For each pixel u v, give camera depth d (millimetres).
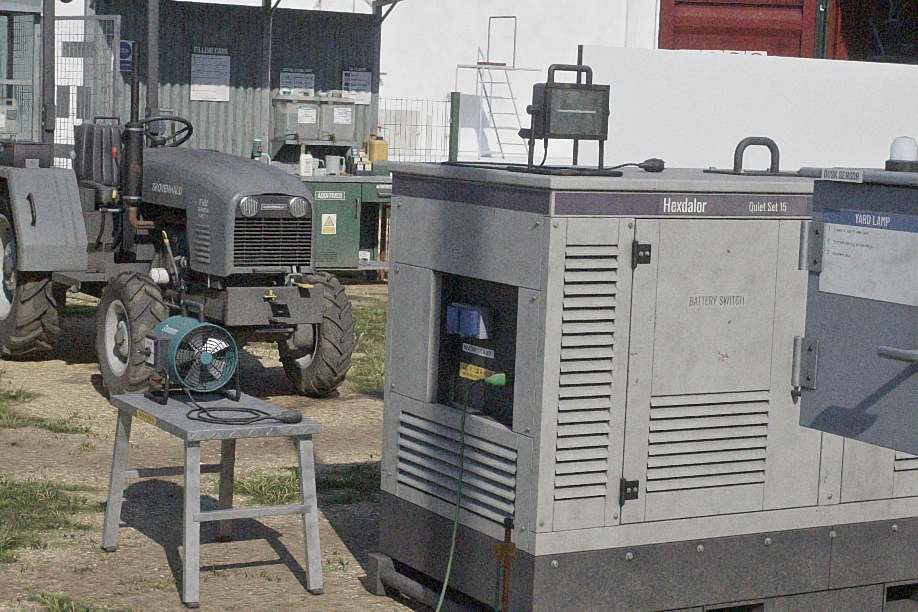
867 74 6567
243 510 5260
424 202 5160
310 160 14072
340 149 14790
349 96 14793
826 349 2210
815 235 2220
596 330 4697
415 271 5212
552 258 4611
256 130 14436
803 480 5112
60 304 9454
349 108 14523
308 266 8343
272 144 14498
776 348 5010
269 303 8192
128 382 8306
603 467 4757
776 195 4950
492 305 5018
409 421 5248
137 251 9047
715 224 4857
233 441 5886
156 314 8249
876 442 2138
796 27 13450
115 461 5699
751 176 5264
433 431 5126
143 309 8234
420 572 5433
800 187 4974
